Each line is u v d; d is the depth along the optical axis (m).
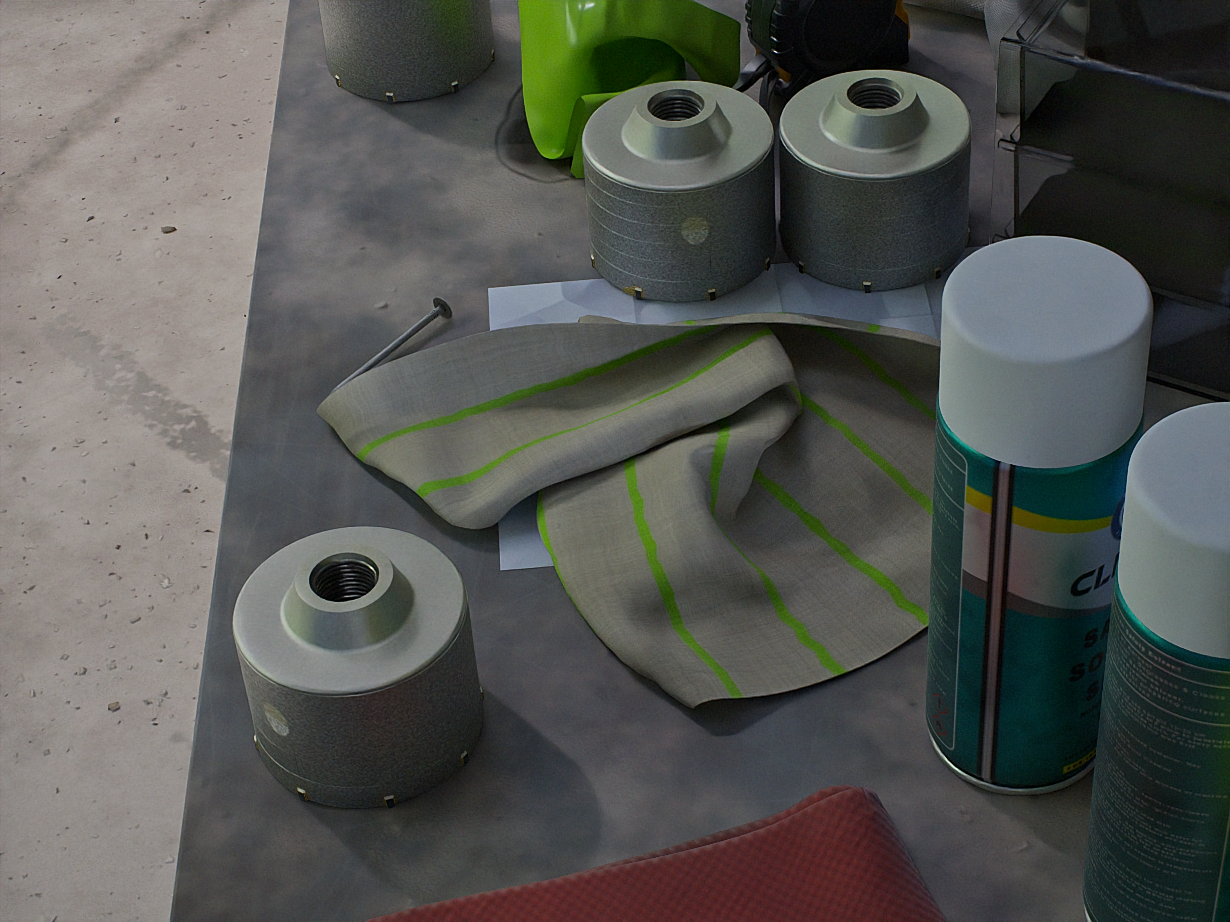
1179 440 0.687
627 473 0.940
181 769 2.074
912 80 1.053
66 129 2.780
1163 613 0.682
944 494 0.774
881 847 0.809
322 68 1.190
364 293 1.061
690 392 0.950
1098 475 0.746
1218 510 0.666
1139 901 0.759
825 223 1.027
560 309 1.045
